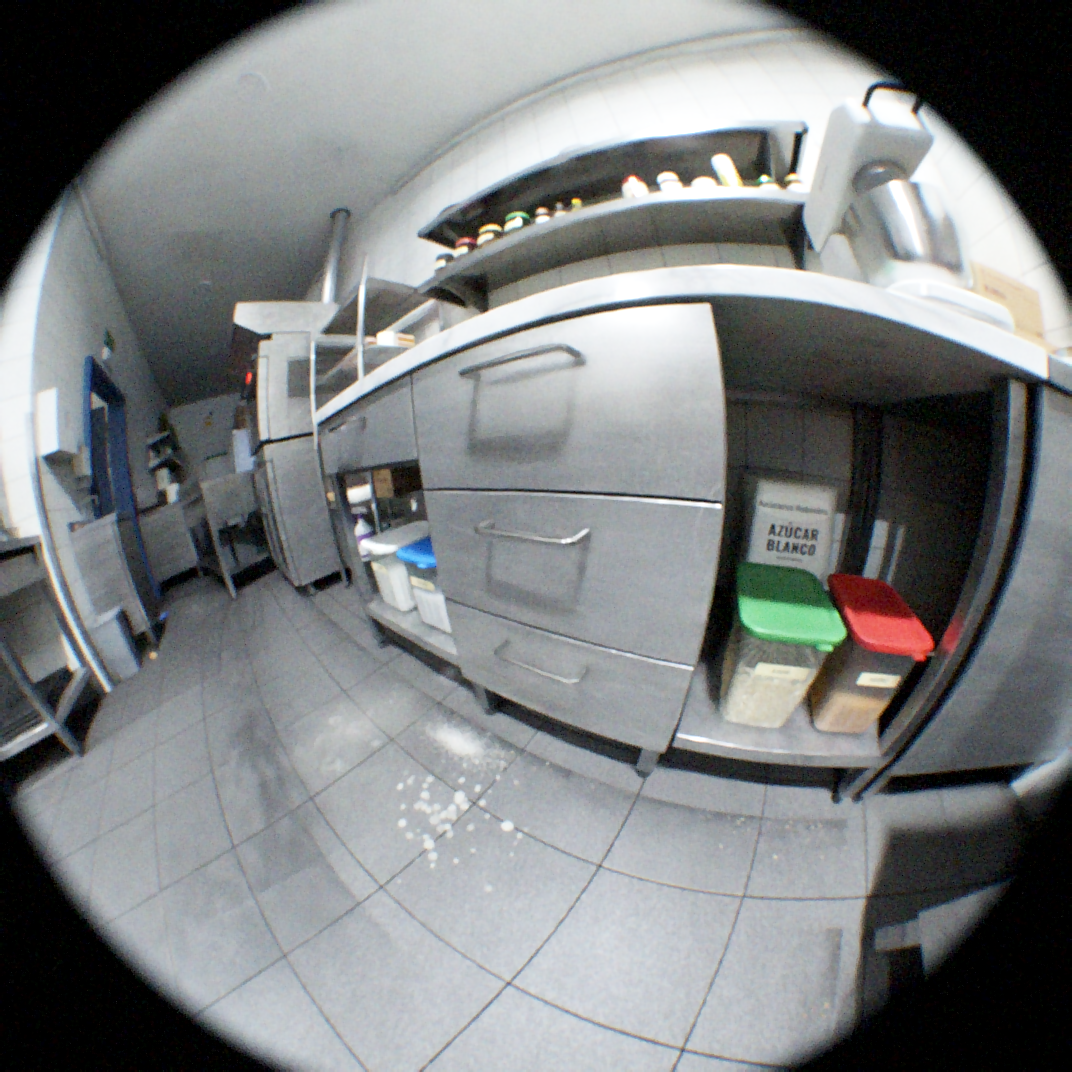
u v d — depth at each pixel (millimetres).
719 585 939
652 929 170
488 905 252
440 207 931
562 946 165
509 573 492
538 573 459
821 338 209
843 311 127
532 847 382
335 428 613
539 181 535
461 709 769
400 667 942
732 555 886
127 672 419
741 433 756
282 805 356
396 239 1158
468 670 670
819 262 345
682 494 312
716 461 279
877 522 535
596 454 353
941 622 354
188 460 3136
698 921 157
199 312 1106
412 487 1236
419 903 235
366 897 217
